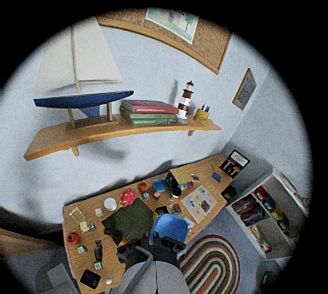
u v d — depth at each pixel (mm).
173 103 407
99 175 533
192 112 502
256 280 533
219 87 419
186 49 208
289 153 535
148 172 767
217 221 1101
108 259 386
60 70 119
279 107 486
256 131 823
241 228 1037
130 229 507
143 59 217
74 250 375
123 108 275
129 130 252
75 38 81
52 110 209
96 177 532
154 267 74
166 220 267
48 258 572
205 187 787
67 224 451
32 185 326
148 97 338
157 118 285
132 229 508
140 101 288
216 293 531
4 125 135
